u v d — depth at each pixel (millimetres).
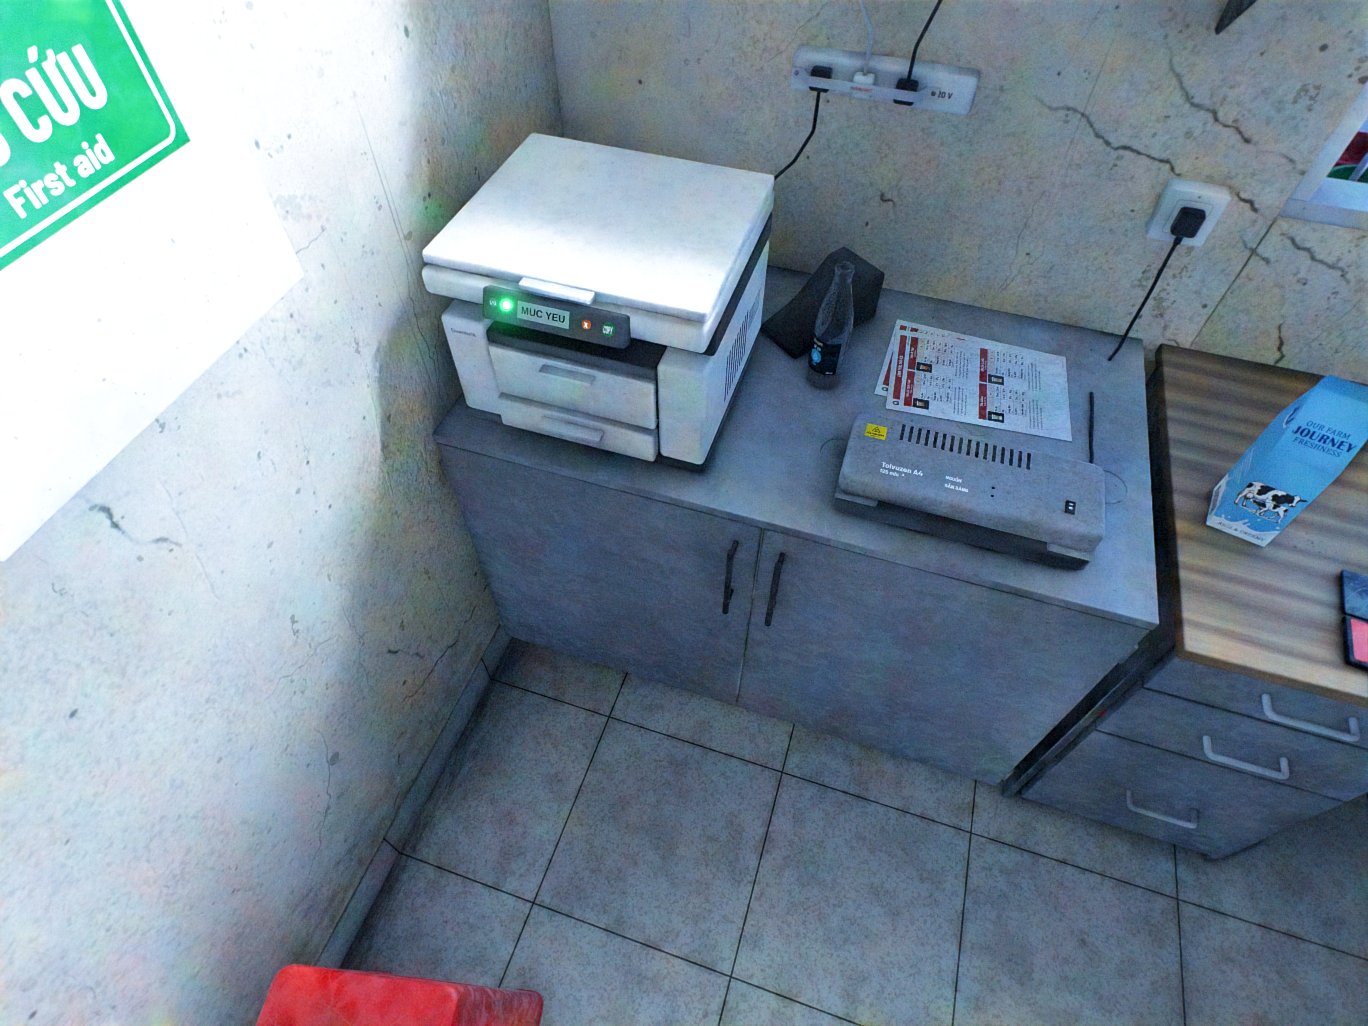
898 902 1506
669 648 1551
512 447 1217
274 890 1172
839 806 1617
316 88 857
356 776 1321
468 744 1690
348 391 1042
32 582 689
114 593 772
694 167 1151
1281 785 1239
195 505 842
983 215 1321
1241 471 1090
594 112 1400
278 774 1108
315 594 1085
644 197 1099
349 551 1136
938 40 1145
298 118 843
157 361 583
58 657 731
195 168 573
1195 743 1225
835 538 1116
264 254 655
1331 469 987
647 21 1253
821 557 1159
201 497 847
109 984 899
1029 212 1293
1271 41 1026
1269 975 1437
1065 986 1422
